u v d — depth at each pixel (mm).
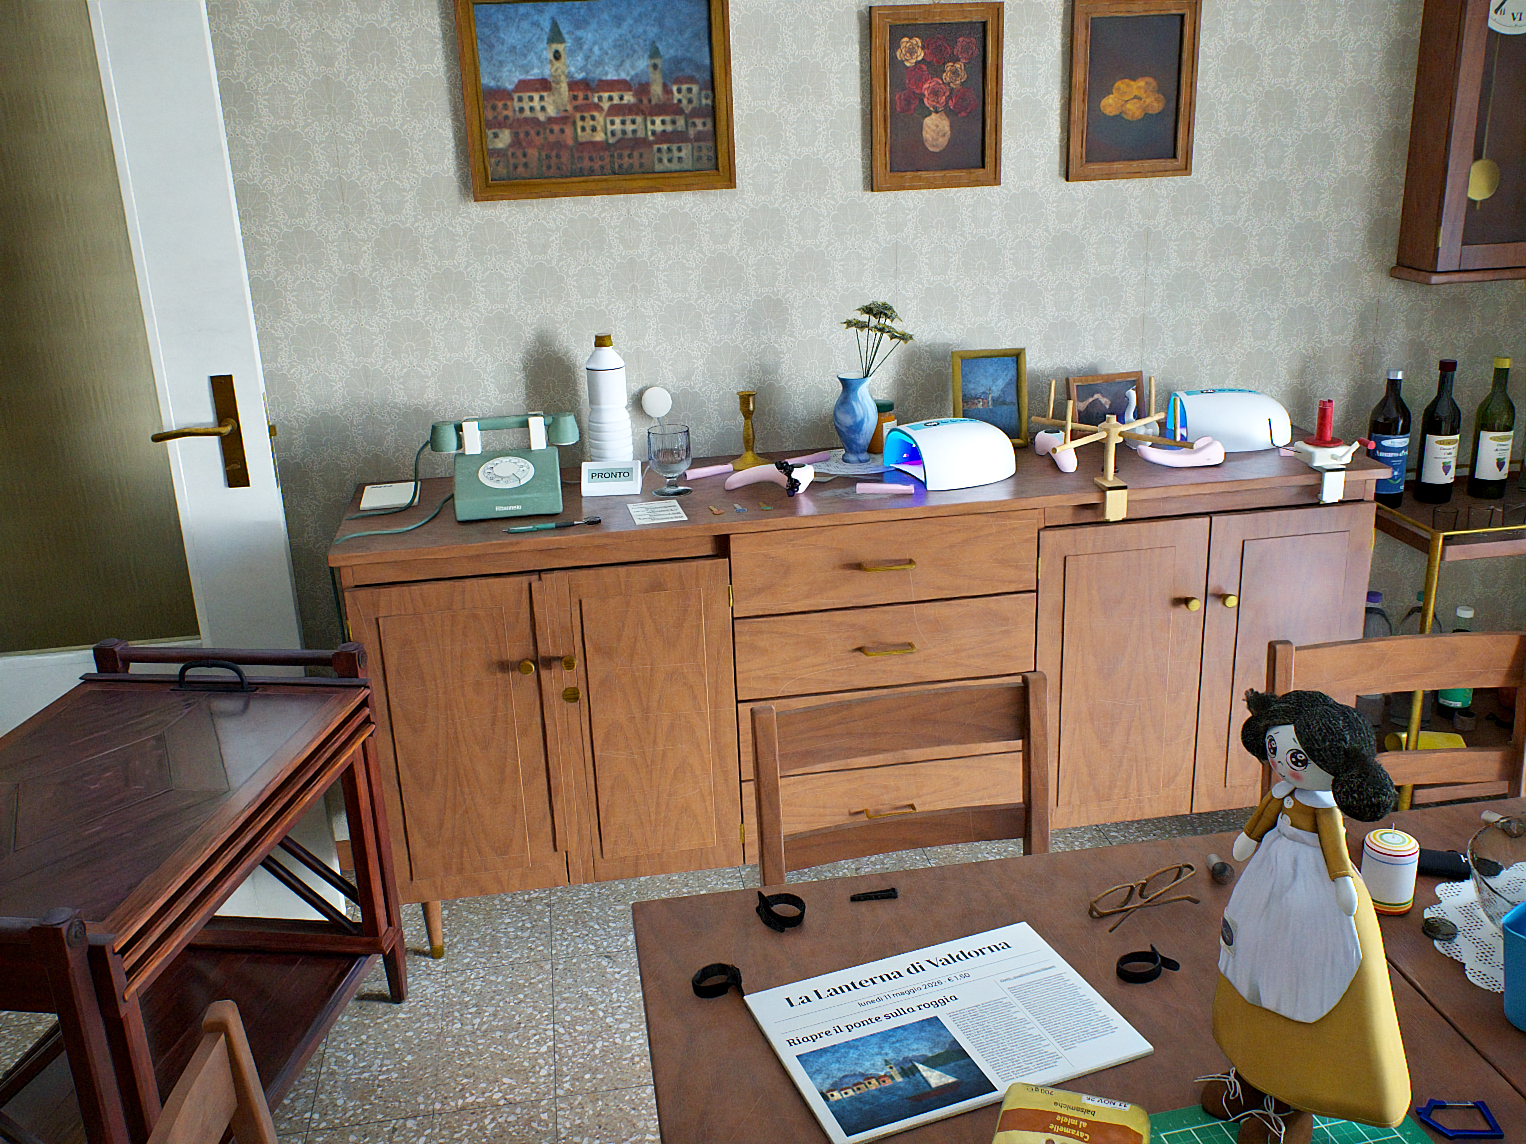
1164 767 2762
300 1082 2405
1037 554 2584
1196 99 2830
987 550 2557
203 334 2458
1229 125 2857
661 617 2496
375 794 2455
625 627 2492
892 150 2761
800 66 2691
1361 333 3046
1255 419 2764
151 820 1945
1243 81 2833
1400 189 2956
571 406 2829
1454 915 1398
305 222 2642
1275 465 2661
